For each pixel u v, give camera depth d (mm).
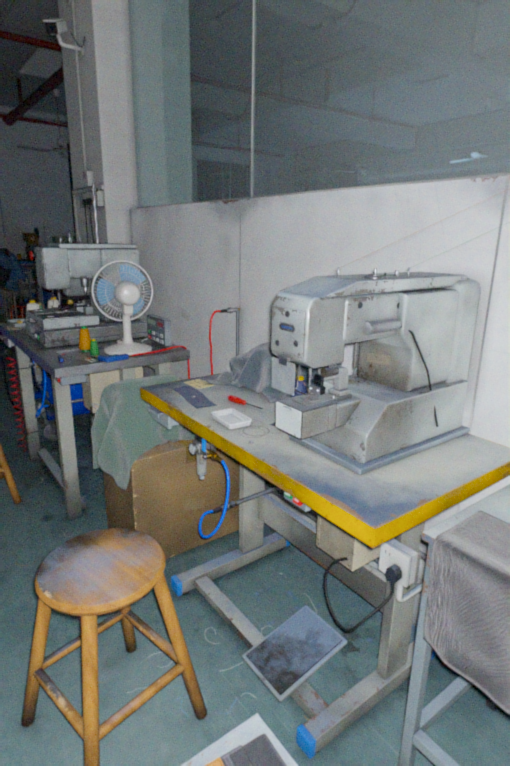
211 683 1429
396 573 1197
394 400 1120
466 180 1271
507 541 916
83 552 1215
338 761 1221
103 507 2341
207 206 2289
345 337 1029
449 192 1314
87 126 2952
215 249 2290
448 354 1238
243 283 2150
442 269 1366
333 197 1650
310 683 1434
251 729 836
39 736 1270
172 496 1916
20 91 6774
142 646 1553
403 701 1382
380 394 1162
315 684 1431
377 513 930
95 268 2355
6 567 1910
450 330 1217
